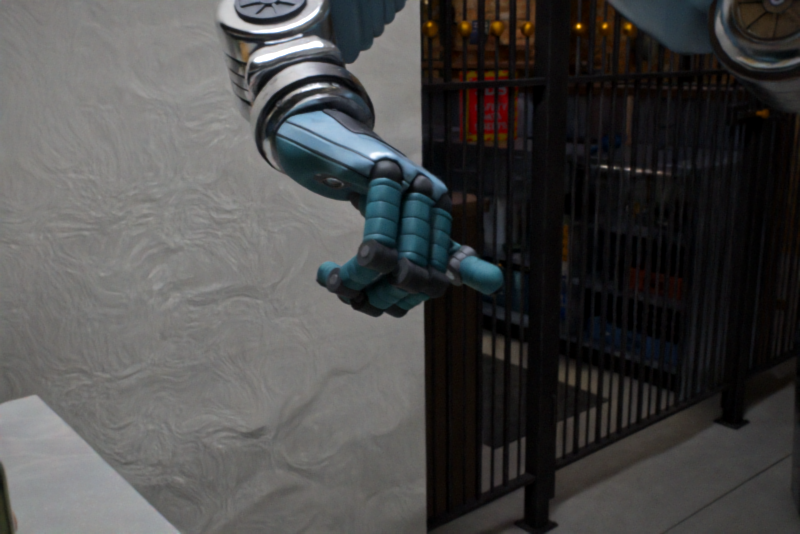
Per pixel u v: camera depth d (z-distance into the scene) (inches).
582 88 148.54
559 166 81.40
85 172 44.15
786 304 119.84
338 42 20.29
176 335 49.35
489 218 152.73
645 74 87.60
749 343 115.07
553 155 80.53
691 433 113.31
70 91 42.87
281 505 56.81
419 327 61.66
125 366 47.72
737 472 102.79
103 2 43.03
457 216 86.30
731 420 115.22
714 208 117.37
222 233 49.94
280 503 56.72
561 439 112.24
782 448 108.67
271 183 51.38
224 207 49.68
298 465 57.06
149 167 46.30
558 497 97.80
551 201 81.67
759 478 101.28
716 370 126.82
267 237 51.96
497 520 93.26
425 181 14.90
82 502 28.16
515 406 122.33
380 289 14.60
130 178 45.75
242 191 50.23
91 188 44.52
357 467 60.52
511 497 97.98
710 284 105.49
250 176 50.37
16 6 40.52
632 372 98.04
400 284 14.32
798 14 19.77
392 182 14.50
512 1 74.22
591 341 91.77
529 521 91.43
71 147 43.45
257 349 53.12
